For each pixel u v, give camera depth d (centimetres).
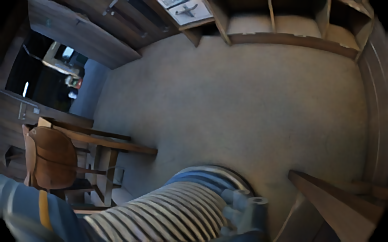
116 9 86.0
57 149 45.1
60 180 45.2
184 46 119.1
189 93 100.1
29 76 327.4
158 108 114.1
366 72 23.5
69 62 593.4
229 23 80.2
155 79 127.9
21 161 74.5
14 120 65.0
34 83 390.3
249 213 9.3
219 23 70.7
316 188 18.9
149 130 113.4
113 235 17.5
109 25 122.2
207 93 91.8
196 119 91.3
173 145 96.0
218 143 79.1
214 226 33.4
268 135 64.9
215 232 31.2
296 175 39.4
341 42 32.9
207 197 44.0
